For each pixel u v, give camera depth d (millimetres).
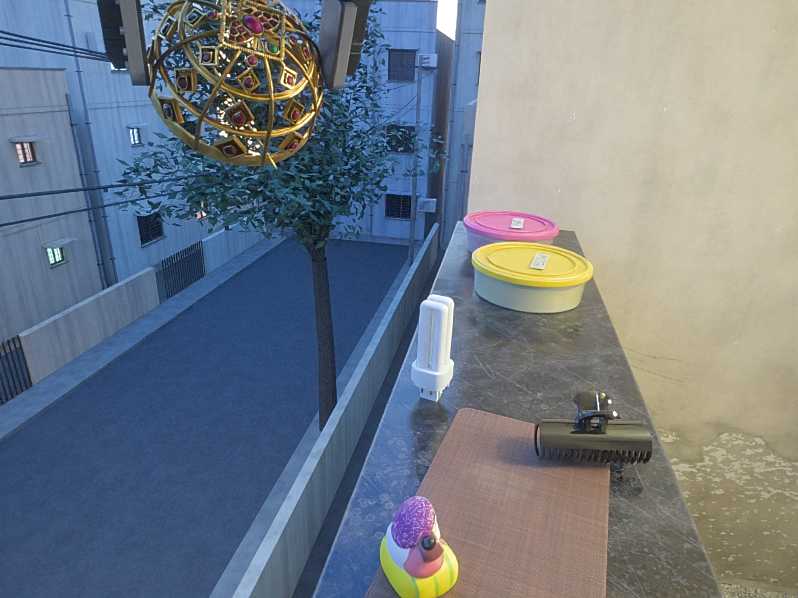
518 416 492
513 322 682
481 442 452
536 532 364
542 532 365
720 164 1016
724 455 1244
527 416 493
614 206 1083
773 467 1230
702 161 1020
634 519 381
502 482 408
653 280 1124
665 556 352
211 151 223
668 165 1034
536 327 671
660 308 1143
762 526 1296
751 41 933
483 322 679
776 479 1240
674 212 1064
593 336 654
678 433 1246
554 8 973
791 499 1253
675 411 1227
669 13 941
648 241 1095
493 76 1036
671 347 1171
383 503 386
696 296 1118
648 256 1107
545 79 1020
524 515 378
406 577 307
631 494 404
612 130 1030
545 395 527
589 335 656
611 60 986
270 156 233
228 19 245
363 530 362
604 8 958
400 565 311
